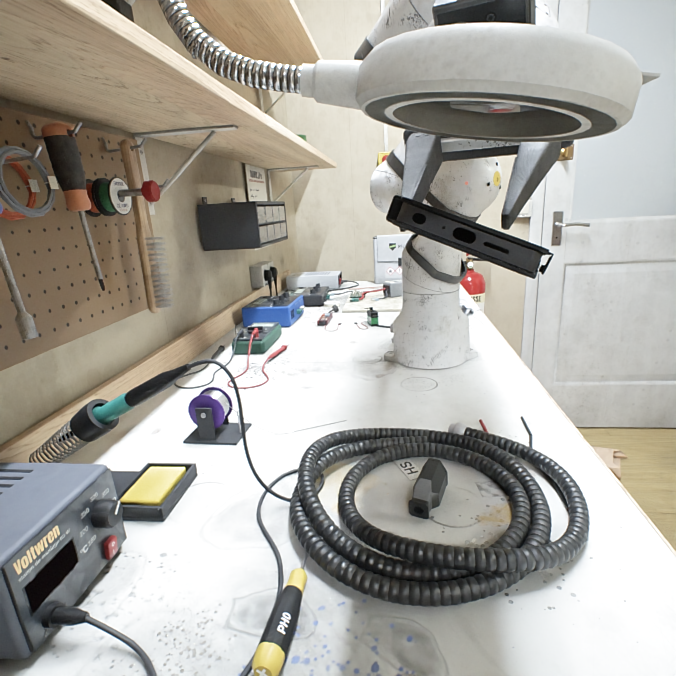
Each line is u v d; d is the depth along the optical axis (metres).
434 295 0.807
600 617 0.330
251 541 0.427
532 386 0.735
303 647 0.321
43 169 0.502
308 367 0.885
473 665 0.301
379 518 0.448
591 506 0.447
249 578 0.384
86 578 0.370
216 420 0.613
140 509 0.459
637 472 1.881
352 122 1.953
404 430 0.582
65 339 0.589
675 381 2.138
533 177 0.294
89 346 0.685
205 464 0.563
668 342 2.081
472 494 0.476
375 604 0.352
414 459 0.547
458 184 0.710
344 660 0.310
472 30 0.159
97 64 0.432
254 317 1.194
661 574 0.363
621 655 0.302
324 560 0.373
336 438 0.542
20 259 0.521
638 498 1.722
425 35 0.167
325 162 1.503
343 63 0.213
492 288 2.096
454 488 0.487
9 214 0.481
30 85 0.485
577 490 0.441
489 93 0.166
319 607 0.352
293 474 0.531
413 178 0.326
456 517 0.443
